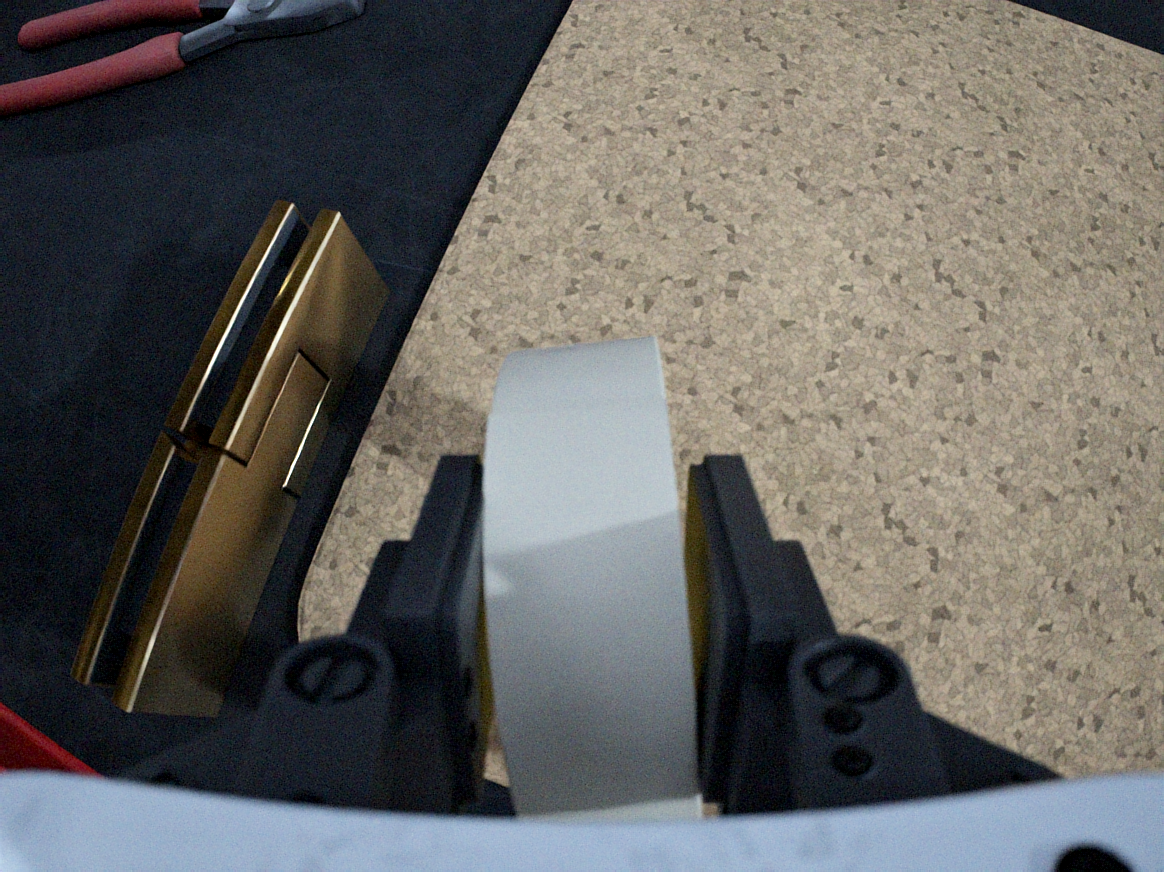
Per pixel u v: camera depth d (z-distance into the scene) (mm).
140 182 255
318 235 187
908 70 230
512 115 242
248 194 245
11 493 222
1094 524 180
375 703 70
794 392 201
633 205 223
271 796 59
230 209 244
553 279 218
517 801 99
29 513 218
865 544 187
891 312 205
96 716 196
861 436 195
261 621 200
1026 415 192
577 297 216
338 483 210
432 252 229
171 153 257
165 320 234
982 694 172
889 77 230
